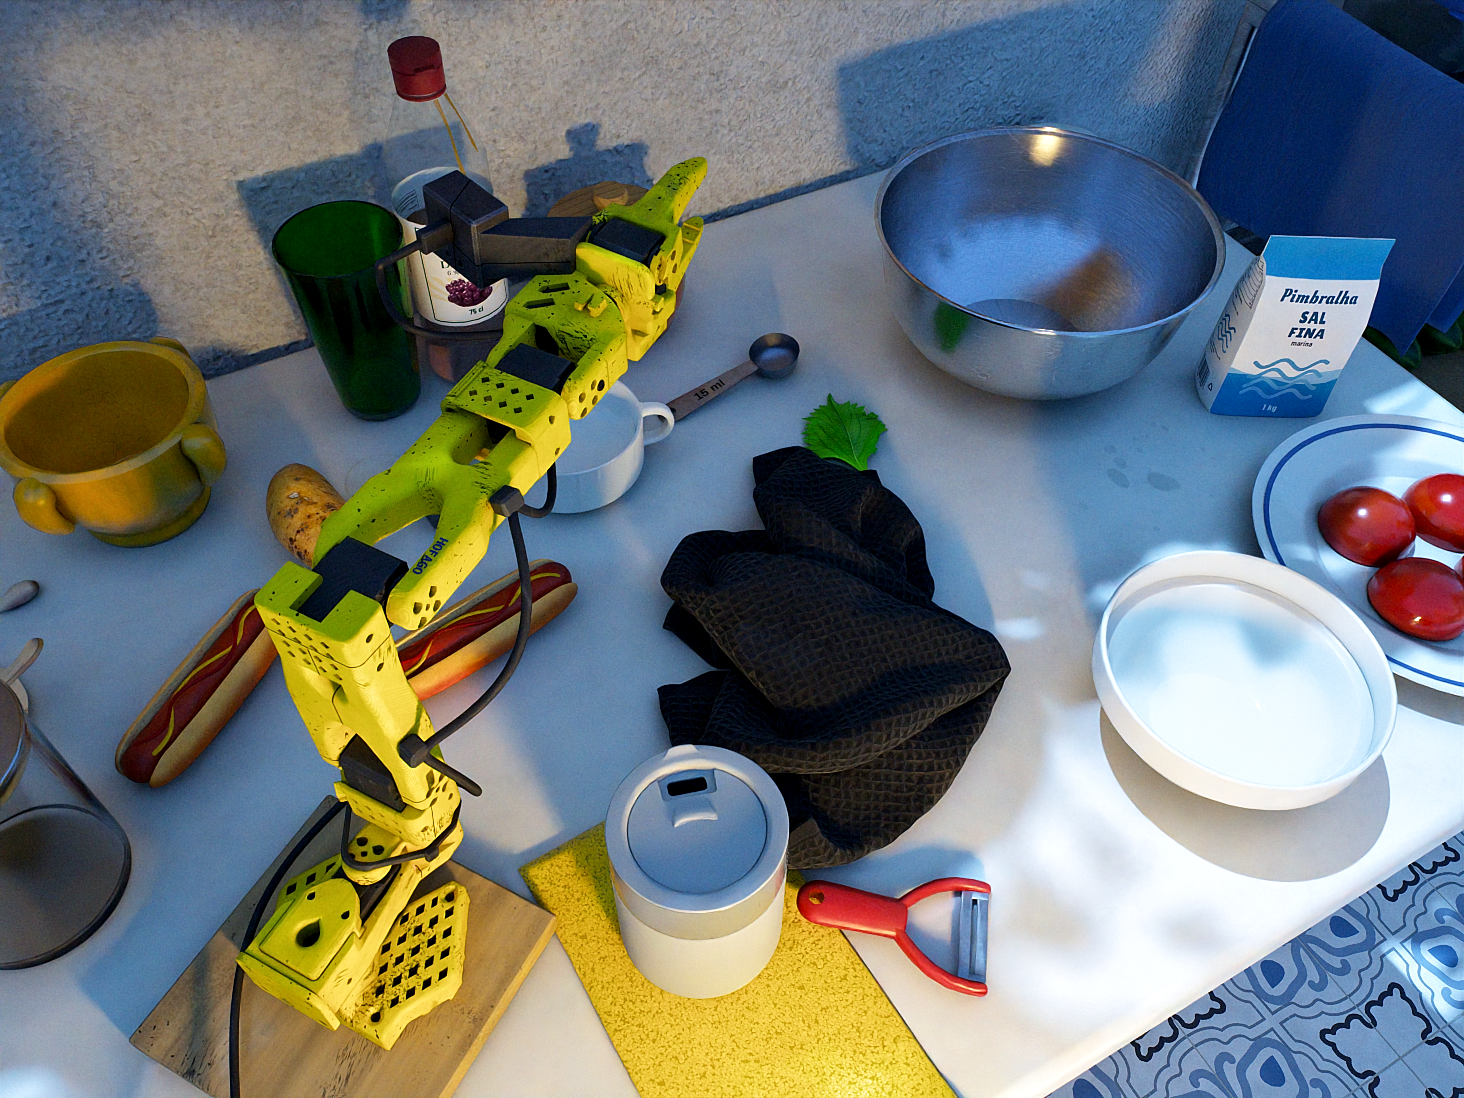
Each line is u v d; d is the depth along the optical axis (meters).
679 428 0.915
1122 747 0.744
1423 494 0.847
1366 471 0.884
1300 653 0.750
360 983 0.591
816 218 1.089
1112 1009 0.642
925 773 0.707
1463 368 1.331
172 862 0.685
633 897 0.556
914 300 0.861
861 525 0.825
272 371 0.947
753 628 0.727
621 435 0.893
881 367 0.963
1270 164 1.145
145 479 0.761
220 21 0.778
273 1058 0.601
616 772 0.727
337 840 0.676
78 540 0.834
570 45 0.912
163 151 0.819
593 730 0.745
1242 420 0.932
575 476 0.815
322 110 0.853
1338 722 0.718
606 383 0.579
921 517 0.862
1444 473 0.855
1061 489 0.882
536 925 0.647
